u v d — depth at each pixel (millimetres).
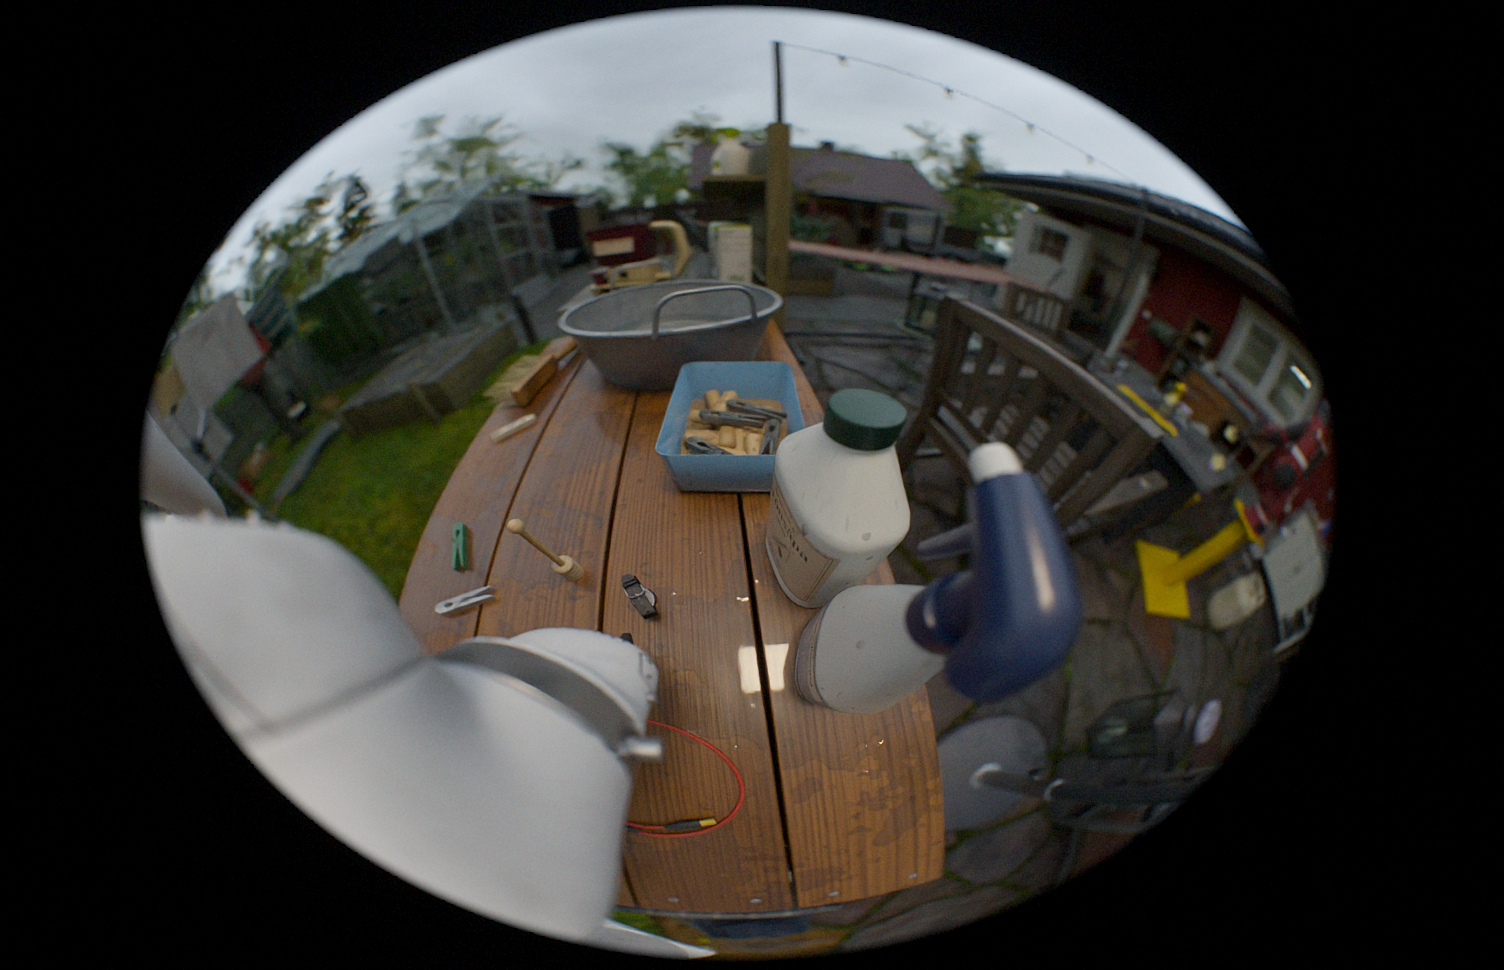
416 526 1195
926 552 128
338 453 1651
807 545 188
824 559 182
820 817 135
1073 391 450
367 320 2023
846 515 160
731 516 341
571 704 65
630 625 262
